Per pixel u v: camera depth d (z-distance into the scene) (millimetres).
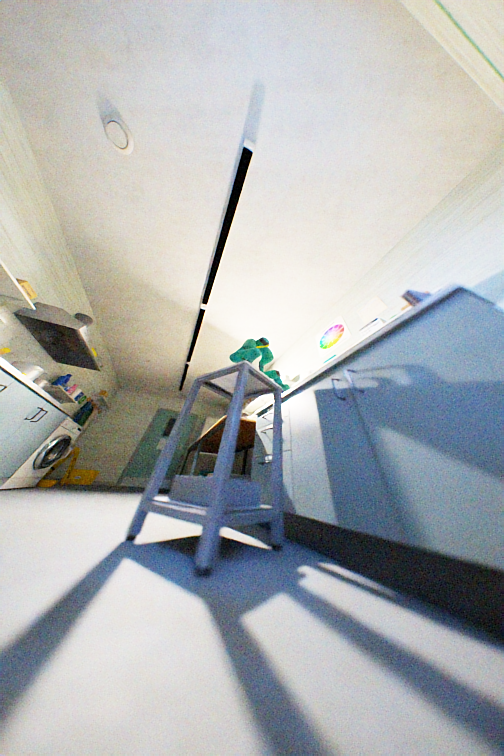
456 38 855
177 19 899
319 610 344
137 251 1841
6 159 1208
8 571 388
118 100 1105
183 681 204
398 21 868
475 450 378
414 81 990
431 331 549
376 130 1132
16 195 1327
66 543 561
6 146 1185
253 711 182
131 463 3770
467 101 1029
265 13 873
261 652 248
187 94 1072
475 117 1070
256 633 279
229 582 416
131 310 2506
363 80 998
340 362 855
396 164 1242
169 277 2056
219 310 2401
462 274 1036
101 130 1206
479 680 234
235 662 231
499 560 306
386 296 1489
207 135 1193
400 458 492
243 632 279
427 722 185
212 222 1592
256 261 1843
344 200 1413
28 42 973
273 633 282
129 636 256
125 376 4202
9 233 1377
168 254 1845
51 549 511
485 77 940
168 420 4606
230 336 2812
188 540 682
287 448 976
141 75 1031
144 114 1141
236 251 1777
